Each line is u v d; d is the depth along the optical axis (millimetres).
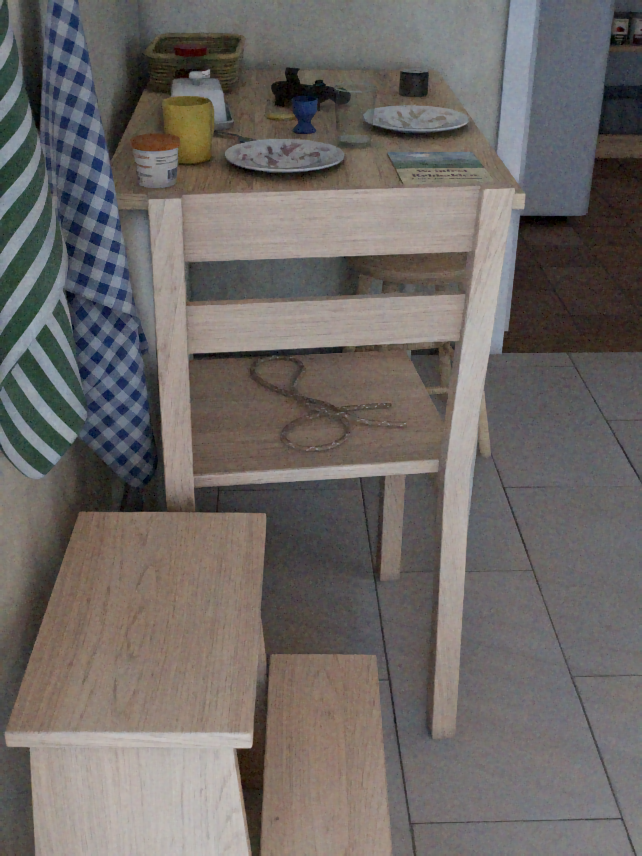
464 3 2570
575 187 3888
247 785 1619
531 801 1611
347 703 1453
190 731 1082
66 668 1160
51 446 1188
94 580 1296
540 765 1673
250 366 1840
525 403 2732
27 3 1364
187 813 1144
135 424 1642
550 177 3867
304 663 1521
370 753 1375
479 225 1308
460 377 1440
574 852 1531
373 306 1372
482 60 2632
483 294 1367
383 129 2079
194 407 1708
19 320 1049
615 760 1685
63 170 1431
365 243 1316
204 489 2360
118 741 1082
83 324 1524
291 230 1292
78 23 1360
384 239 1317
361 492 2360
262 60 2612
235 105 2243
